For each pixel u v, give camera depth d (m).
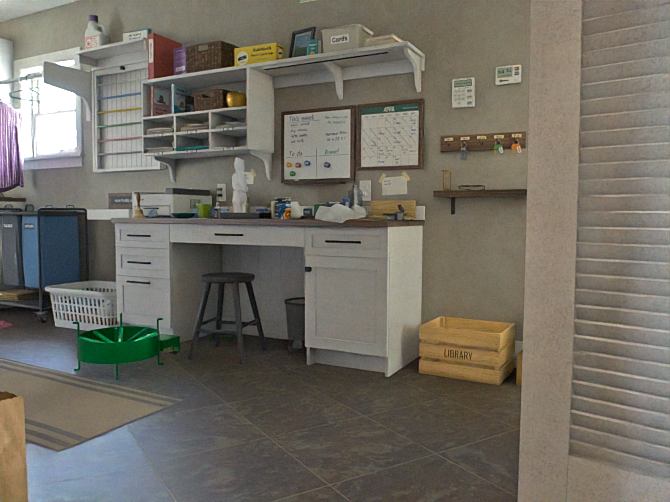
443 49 2.986
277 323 3.542
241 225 3.050
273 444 1.909
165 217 3.464
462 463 1.766
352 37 2.984
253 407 2.275
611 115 1.152
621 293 1.156
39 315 3.950
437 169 3.037
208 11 3.703
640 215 1.126
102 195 4.266
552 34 1.220
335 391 2.489
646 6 1.110
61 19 4.388
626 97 1.131
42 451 1.827
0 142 4.347
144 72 3.982
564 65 1.206
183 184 3.881
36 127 4.738
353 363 2.867
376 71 3.151
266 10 3.491
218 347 3.296
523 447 1.306
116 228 3.503
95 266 4.344
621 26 1.142
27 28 4.591
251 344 3.379
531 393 1.288
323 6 3.305
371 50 2.903
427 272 3.095
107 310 3.707
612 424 1.180
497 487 1.608
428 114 3.044
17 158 4.473
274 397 2.402
